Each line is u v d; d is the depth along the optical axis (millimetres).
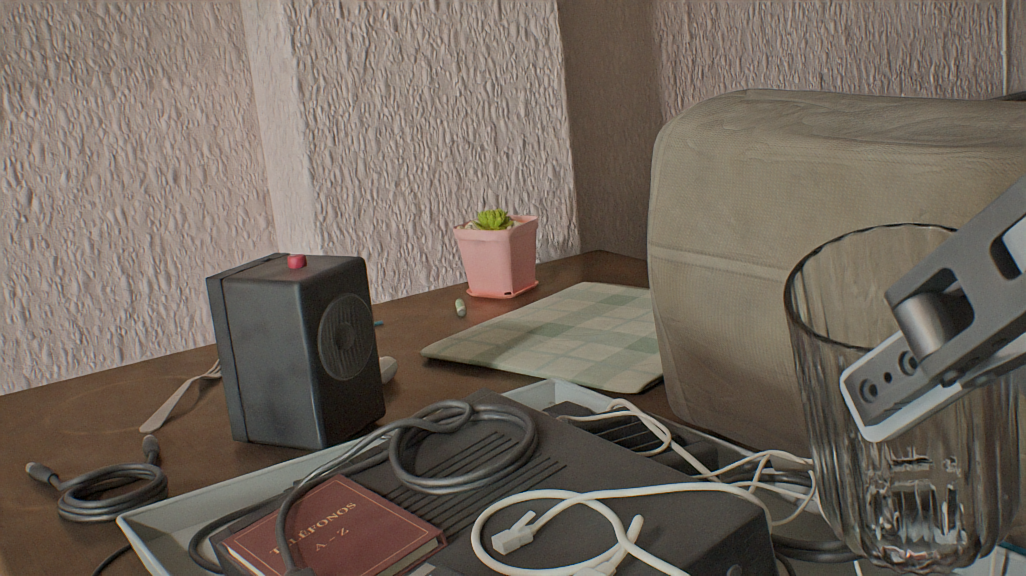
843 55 1924
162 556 772
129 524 792
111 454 1001
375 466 694
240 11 1391
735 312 798
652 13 1708
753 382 806
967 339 263
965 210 634
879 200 685
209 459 967
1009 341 266
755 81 1833
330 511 638
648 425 782
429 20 1391
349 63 1346
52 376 1346
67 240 1330
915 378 300
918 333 276
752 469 673
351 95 1354
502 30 1445
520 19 1455
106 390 1175
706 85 1783
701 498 573
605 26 1668
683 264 843
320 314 931
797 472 671
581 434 664
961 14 2058
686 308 846
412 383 1104
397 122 1390
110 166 1342
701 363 857
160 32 1347
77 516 868
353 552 593
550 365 1085
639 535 558
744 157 787
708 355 841
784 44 1852
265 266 975
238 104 1408
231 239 1431
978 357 269
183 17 1358
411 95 1394
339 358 952
